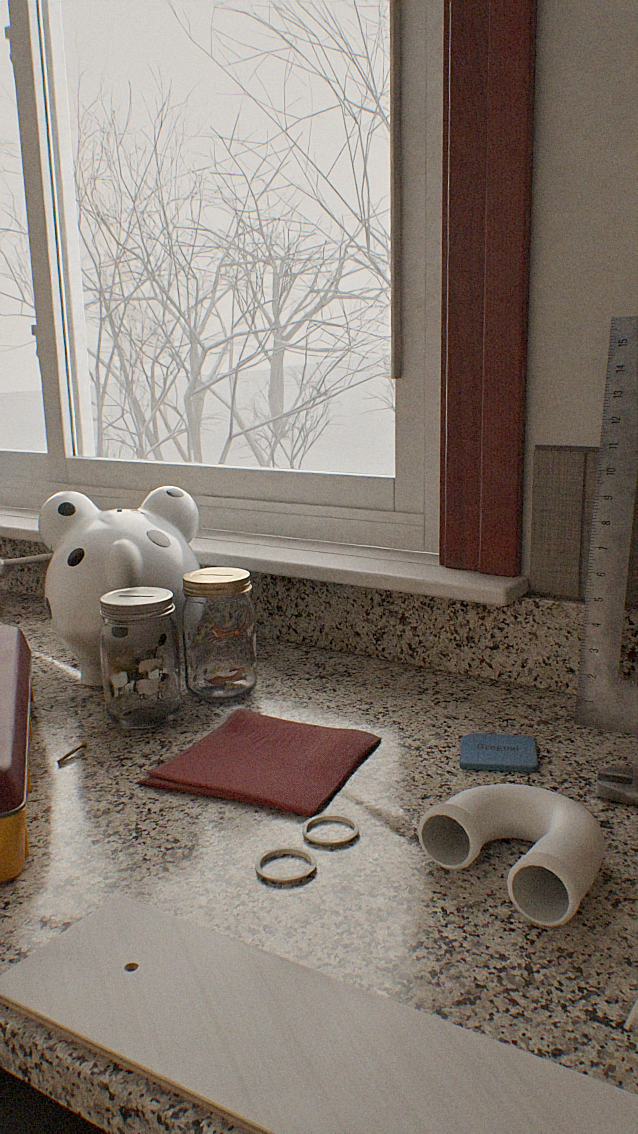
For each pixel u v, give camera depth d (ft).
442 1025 1.656
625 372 2.980
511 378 3.184
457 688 3.379
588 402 3.118
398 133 3.499
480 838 2.164
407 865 2.215
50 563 3.468
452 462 3.400
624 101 2.870
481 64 3.053
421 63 3.412
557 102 2.979
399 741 2.926
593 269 3.022
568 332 3.108
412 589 3.377
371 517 3.895
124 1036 1.645
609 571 2.988
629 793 2.469
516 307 3.125
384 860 2.239
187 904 2.075
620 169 2.916
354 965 1.856
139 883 2.162
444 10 3.120
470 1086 1.517
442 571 3.455
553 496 3.224
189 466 4.434
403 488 3.813
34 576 4.809
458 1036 1.628
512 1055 1.582
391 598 3.626
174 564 3.374
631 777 2.563
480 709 3.176
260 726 2.987
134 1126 1.544
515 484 3.254
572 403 3.148
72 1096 1.630
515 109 2.996
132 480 4.663
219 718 3.143
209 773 2.668
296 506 4.099
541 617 3.294
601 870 2.177
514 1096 1.494
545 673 3.328
